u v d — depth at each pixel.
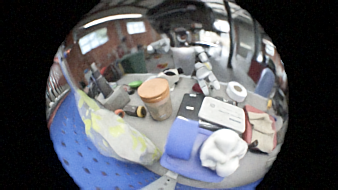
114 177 0.067
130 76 0.873
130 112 0.406
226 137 0.105
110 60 2.891
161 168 0.231
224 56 3.852
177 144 0.121
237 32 2.847
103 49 2.237
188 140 0.118
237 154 0.081
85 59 1.592
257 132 0.157
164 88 0.275
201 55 0.525
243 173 0.102
